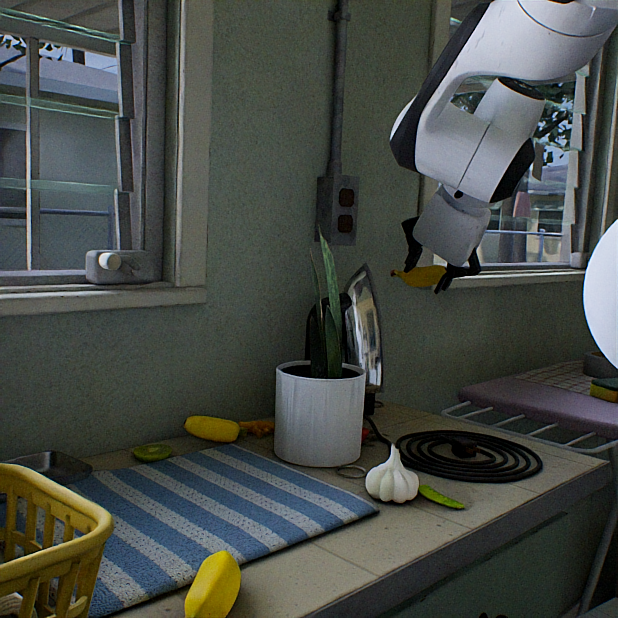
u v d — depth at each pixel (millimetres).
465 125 892
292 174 1105
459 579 776
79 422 899
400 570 640
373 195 1250
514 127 900
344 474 865
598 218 1950
